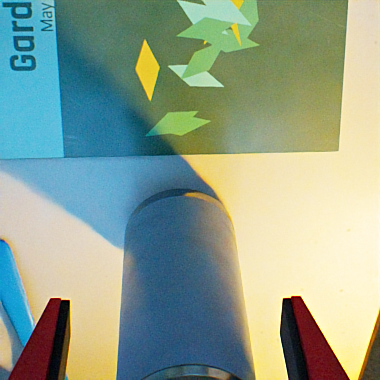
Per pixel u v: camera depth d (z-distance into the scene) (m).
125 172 0.656
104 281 0.689
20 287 0.673
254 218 0.683
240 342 0.522
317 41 0.629
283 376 0.744
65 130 0.633
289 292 0.713
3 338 0.698
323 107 0.649
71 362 0.714
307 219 0.689
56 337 0.194
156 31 0.613
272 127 0.651
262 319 0.720
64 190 0.656
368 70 0.648
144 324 0.523
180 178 0.663
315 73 0.638
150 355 0.495
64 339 0.194
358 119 0.662
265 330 0.724
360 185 0.683
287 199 0.680
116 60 0.618
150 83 0.627
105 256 0.681
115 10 0.604
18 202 0.655
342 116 0.659
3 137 0.630
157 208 0.635
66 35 0.607
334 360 0.190
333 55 0.635
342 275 0.712
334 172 0.676
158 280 0.556
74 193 0.658
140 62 0.620
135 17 0.608
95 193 0.660
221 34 0.619
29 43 0.606
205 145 0.650
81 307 0.696
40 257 0.675
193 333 0.506
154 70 0.624
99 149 0.641
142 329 0.520
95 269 0.684
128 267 0.598
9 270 0.667
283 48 0.628
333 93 0.646
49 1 0.597
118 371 0.515
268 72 0.634
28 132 0.630
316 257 0.703
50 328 0.195
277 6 0.616
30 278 0.681
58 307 0.202
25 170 0.646
